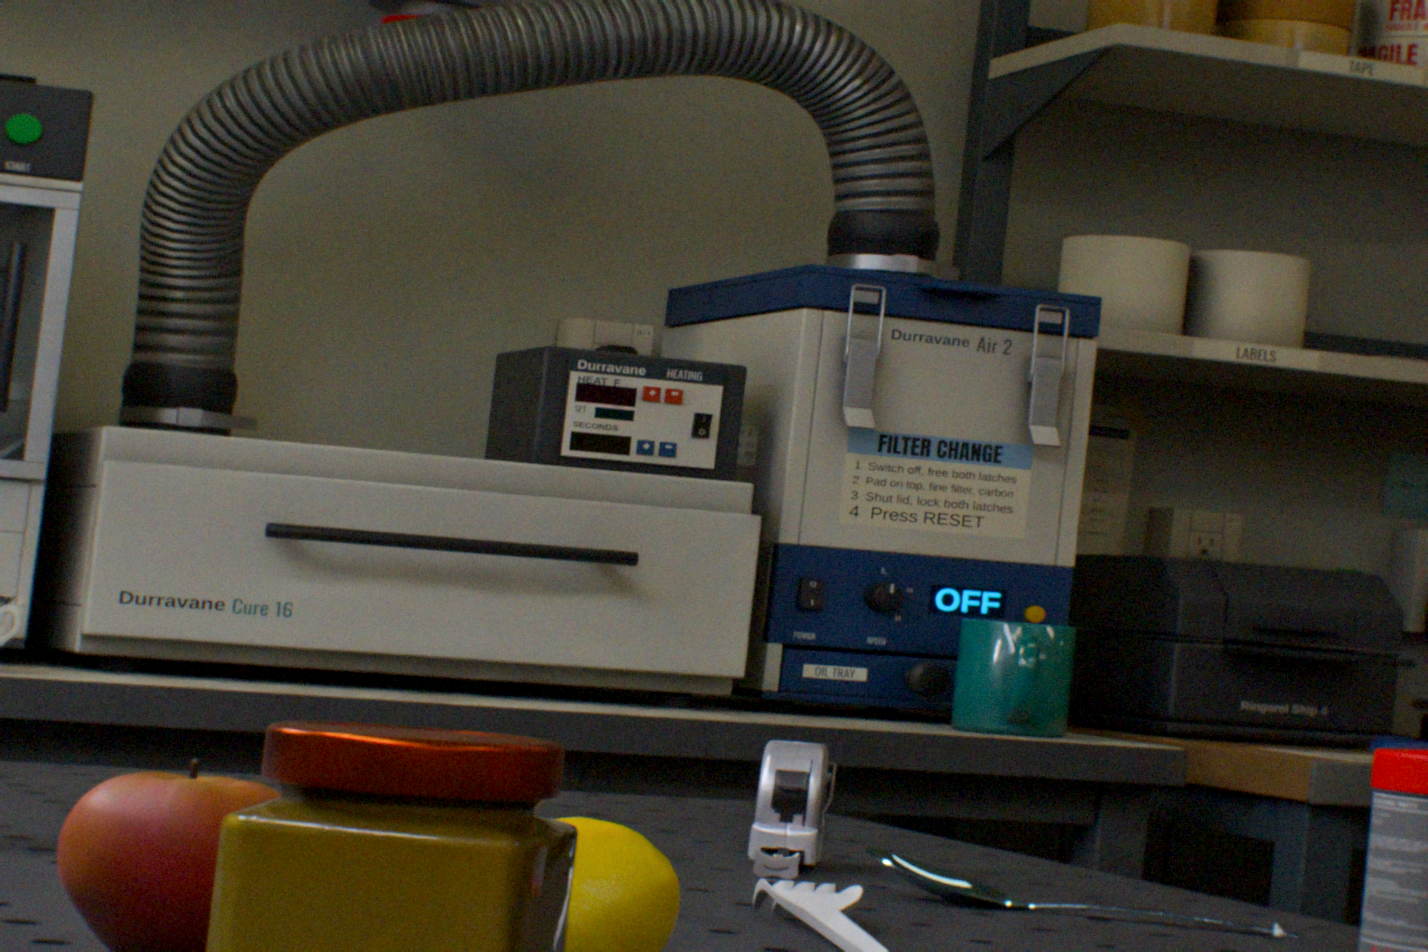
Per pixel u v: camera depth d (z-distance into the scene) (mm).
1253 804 2398
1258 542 3143
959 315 2491
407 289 2861
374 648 2286
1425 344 3213
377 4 2797
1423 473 3207
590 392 2394
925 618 2474
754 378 2523
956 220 3044
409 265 2862
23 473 2237
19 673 2103
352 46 2468
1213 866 3117
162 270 2558
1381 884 1178
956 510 2485
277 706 2121
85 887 924
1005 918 1298
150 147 2787
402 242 2861
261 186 2819
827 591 2448
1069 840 3066
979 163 2971
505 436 2449
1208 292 2922
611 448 2399
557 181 2911
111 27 2779
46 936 991
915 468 2475
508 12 2489
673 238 2947
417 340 2863
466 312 2879
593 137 2924
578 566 2339
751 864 1476
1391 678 2641
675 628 2363
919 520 2475
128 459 2253
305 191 2832
